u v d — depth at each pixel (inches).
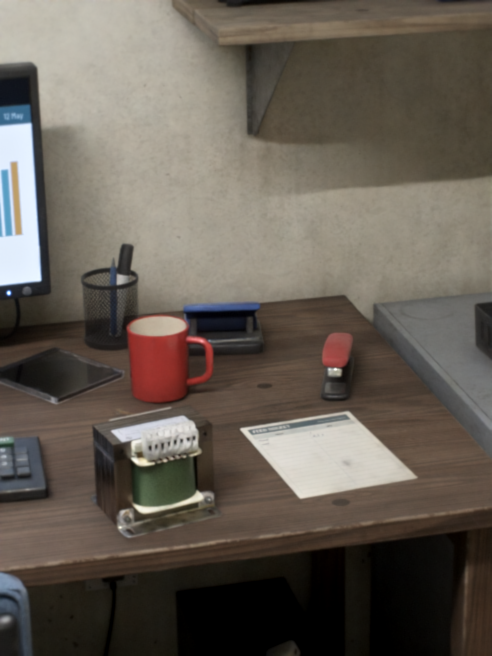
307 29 83.66
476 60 99.07
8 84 86.32
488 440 85.37
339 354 86.59
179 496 73.79
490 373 91.93
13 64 86.84
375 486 77.32
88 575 71.62
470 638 78.84
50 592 104.49
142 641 107.24
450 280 103.61
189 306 92.11
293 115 97.58
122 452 72.83
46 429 83.98
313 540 73.64
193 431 72.83
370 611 110.28
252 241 99.66
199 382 87.03
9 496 76.25
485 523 75.43
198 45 94.84
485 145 101.07
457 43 98.43
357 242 101.27
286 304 100.56
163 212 97.74
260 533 73.18
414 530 74.68
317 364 91.49
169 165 96.85
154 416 75.14
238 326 94.58
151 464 72.44
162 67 94.79
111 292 92.74
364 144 99.22
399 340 98.36
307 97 97.40
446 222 102.20
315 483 77.65
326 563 104.91
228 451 81.17
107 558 71.56
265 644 92.86
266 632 94.05
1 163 87.61
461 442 81.68
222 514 74.94
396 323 99.45
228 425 84.06
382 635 108.04
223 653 92.06
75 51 93.32
